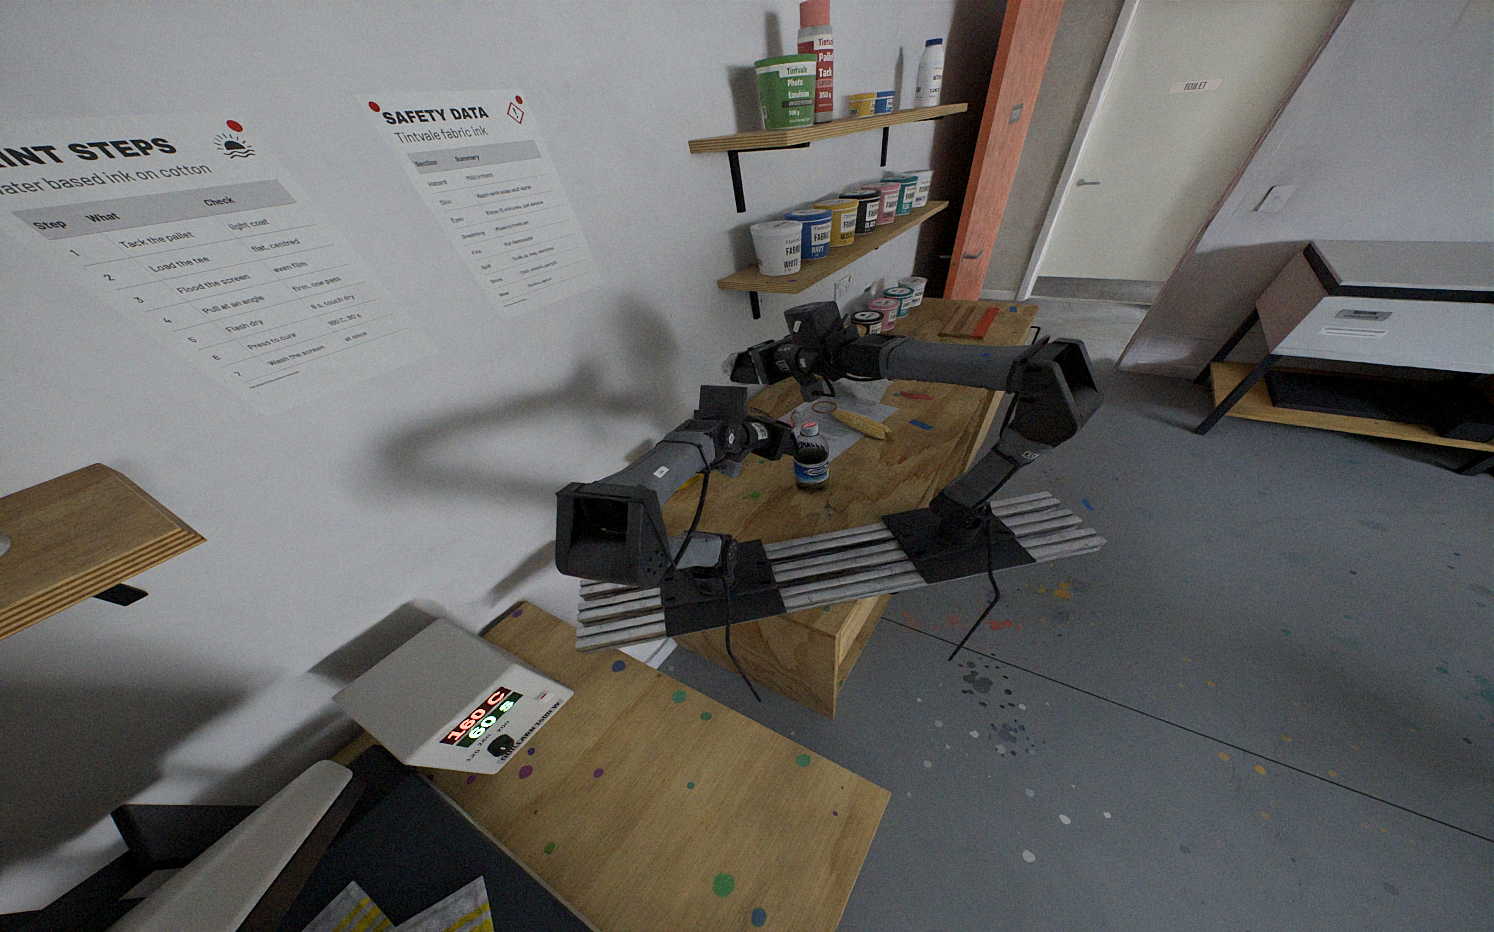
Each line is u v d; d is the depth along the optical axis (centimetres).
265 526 54.4
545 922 45.3
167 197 39.8
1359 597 152.8
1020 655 147.2
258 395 49.4
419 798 55.0
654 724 70.4
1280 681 134.3
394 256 54.3
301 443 54.1
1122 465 214.7
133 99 36.7
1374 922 95.8
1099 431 236.8
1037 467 218.8
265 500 53.4
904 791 121.0
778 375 76.2
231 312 45.4
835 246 119.5
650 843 58.8
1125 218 323.9
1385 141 175.1
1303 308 177.7
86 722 48.5
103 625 46.7
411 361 60.0
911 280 177.9
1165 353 265.8
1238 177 199.3
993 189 201.7
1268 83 252.3
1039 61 185.1
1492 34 149.6
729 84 84.9
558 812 62.4
